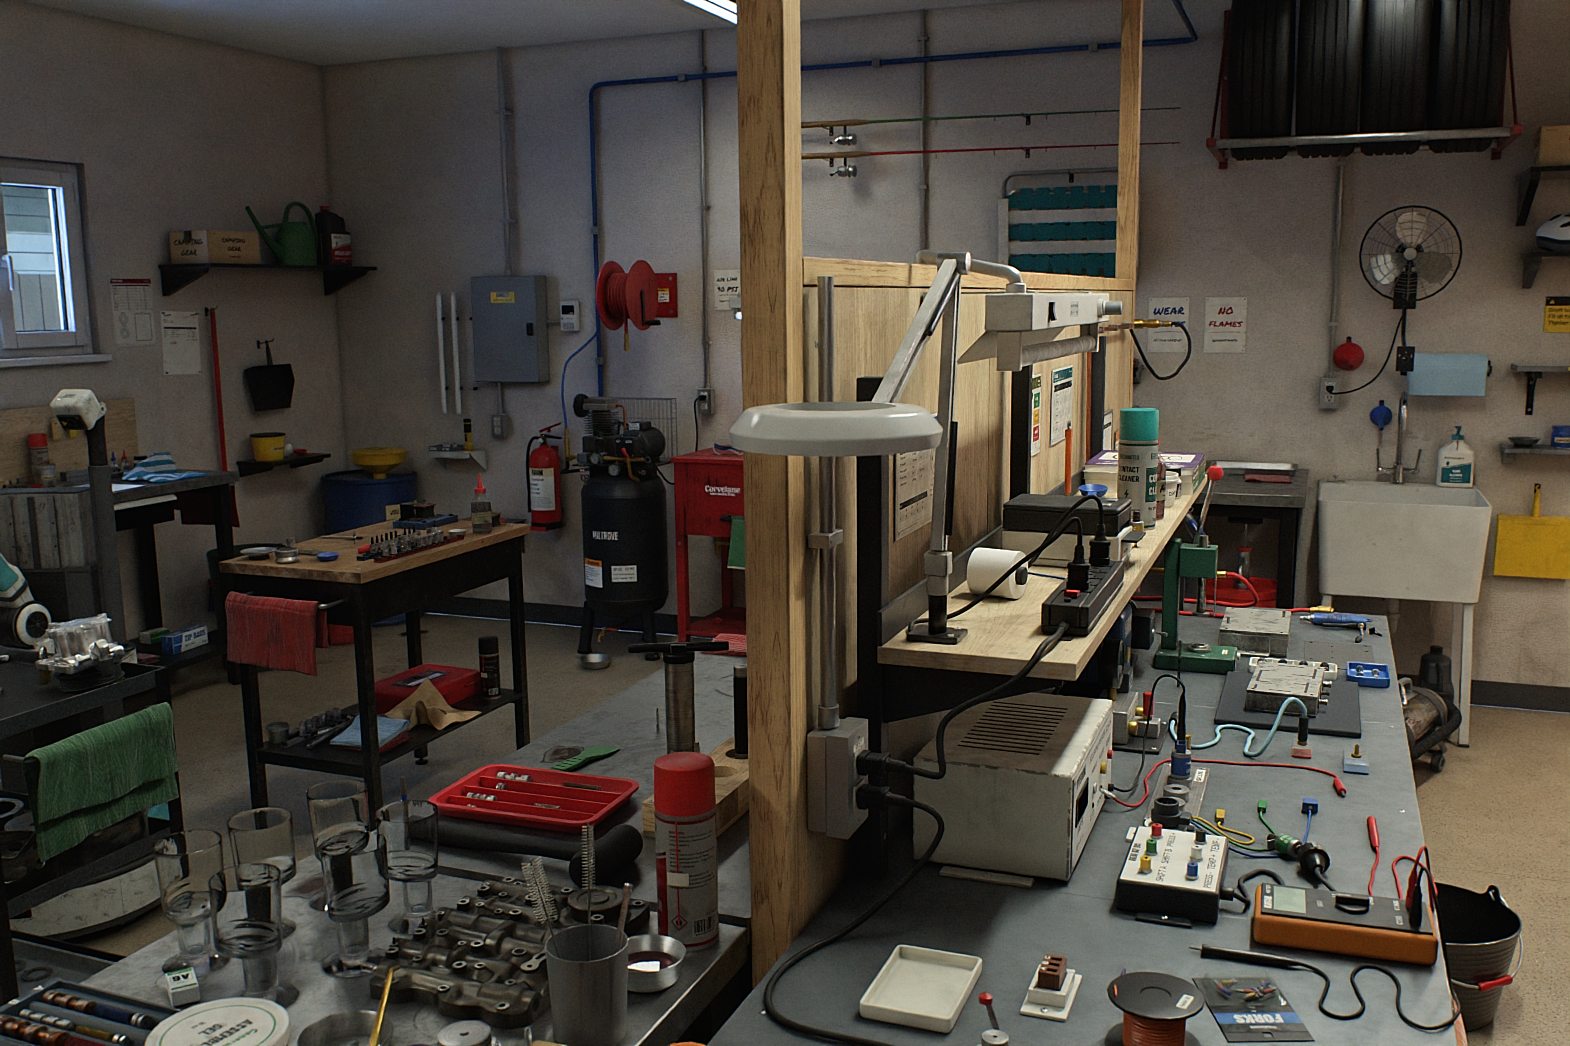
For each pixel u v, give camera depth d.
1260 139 4.660
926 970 1.378
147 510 5.194
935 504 1.542
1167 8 5.241
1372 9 4.402
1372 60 4.399
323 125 6.747
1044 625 1.576
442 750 4.849
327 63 6.630
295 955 1.427
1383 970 1.365
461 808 1.784
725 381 6.183
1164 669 2.489
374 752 3.793
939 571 1.541
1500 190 4.923
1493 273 4.976
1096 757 1.720
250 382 6.320
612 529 5.932
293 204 6.357
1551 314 4.925
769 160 1.329
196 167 6.004
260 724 3.955
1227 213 5.283
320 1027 1.252
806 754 1.471
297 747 3.963
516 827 1.774
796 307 1.374
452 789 1.858
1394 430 5.188
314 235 6.516
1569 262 4.879
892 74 5.676
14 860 2.459
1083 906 1.525
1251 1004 1.304
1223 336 5.360
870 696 1.567
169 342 5.917
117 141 5.600
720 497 5.644
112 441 5.638
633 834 1.646
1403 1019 1.274
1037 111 5.485
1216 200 5.290
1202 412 5.439
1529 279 4.856
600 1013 1.226
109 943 3.387
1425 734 4.360
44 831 2.420
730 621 5.982
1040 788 1.572
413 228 6.665
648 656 6.043
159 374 5.877
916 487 1.806
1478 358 4.929
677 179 6.109
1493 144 4.730
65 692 2.651
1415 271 5.068
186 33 5.828
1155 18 5.263
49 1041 1.220
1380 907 1.428
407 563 3.853
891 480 1.714
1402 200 5.048
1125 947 1.427
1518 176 4.810
